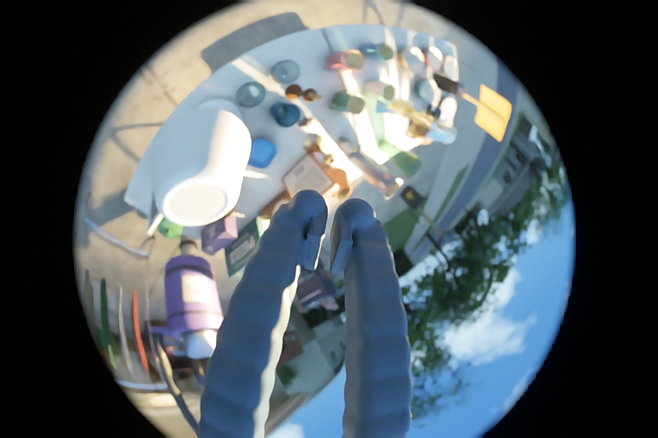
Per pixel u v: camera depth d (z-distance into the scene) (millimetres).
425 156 2120
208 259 1758
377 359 52
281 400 2647
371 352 54
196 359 347
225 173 161
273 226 98
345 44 216
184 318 379
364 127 558
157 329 293
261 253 82
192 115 109
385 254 94
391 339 59
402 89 419
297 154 551
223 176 160
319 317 7299
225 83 218
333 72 313
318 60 261
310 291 2482
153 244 955
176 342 1992
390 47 187
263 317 60
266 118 381
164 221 352
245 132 196
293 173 575
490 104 361
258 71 234
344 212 109
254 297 64
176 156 109
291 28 297
